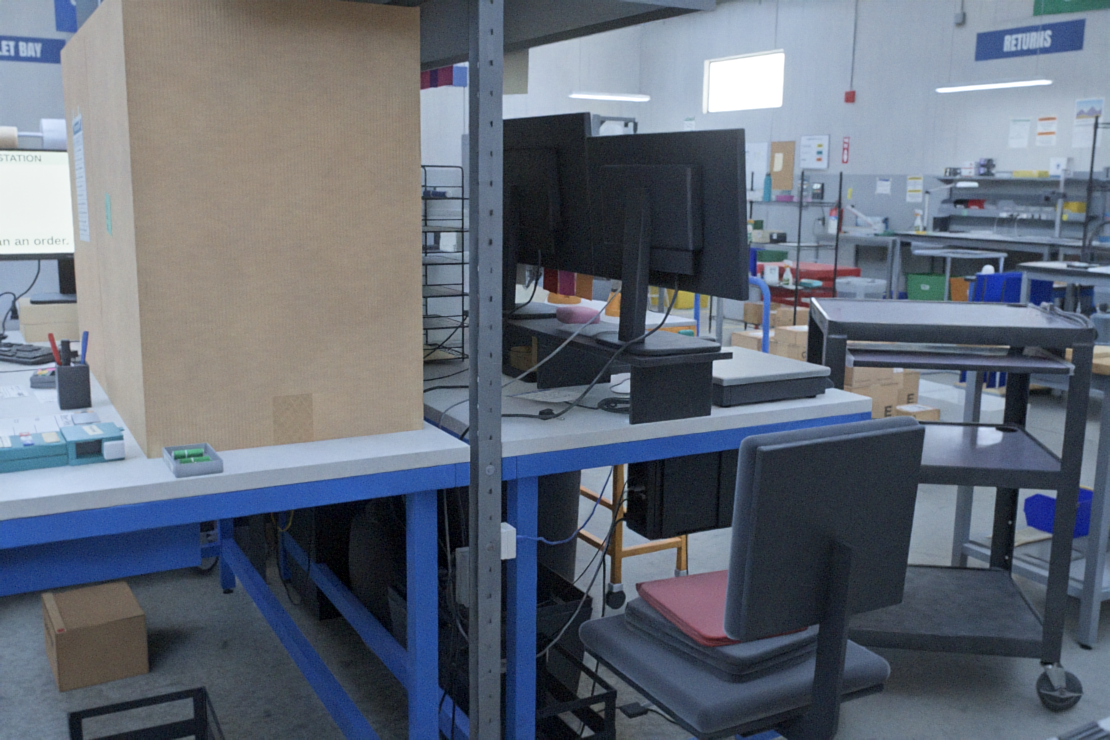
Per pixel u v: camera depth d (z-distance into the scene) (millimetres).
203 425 1838
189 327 1799
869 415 2400
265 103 1799
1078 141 9714
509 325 2512
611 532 2568
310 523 3113
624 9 2173
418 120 1933
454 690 2266
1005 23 10294
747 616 1808
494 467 1956
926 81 11182
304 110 1832
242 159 1796
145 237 1743
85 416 2049
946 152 11024
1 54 11854
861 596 1936
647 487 2550
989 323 2828
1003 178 10139
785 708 1960
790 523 1805
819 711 1934
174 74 1723
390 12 1876
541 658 2725
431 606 1980
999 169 10477
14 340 3038
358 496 1836
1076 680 2895
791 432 1802
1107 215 9183
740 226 1913
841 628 1867
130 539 1777
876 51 11755
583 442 2041
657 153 2100
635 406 2097
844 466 1836
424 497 1936
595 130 7871
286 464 1783
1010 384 3320
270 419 1893
